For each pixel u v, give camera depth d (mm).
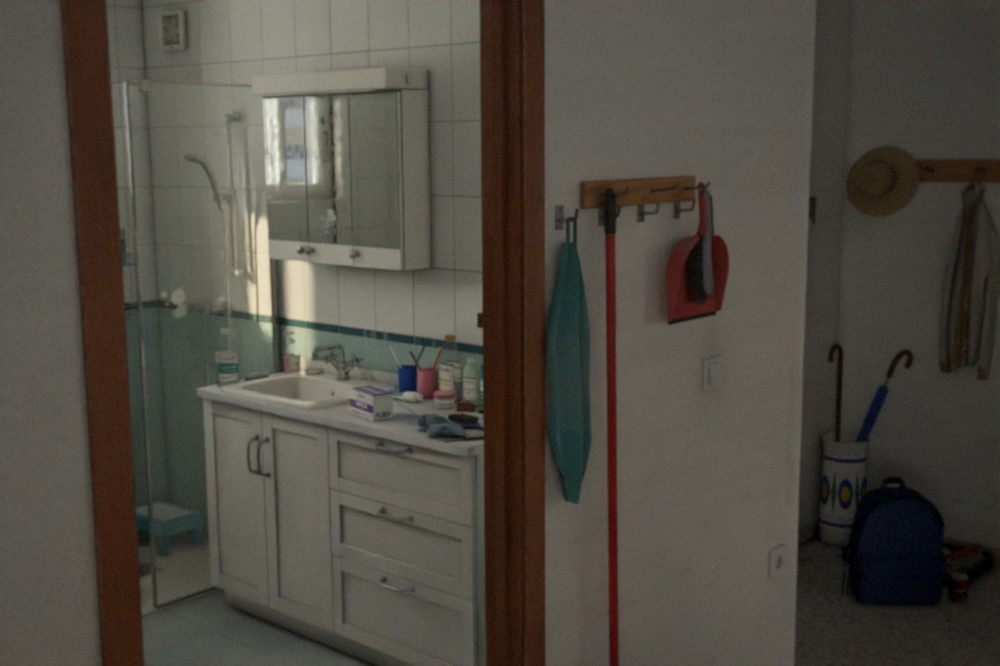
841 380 5079
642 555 2895
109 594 1794
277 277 4805
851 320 5232
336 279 4569
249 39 4735
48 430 1705
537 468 2538
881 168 4935
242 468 4322
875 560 4481
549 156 2481
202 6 4908
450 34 4029
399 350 4386
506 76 2404
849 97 5114
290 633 4307
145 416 4407
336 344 4406
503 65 2399
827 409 5274
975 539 4992
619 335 2733
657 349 2856
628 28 2642
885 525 4484
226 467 4387
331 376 4515
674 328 2903
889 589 4511
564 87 2496
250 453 4279
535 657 2598
